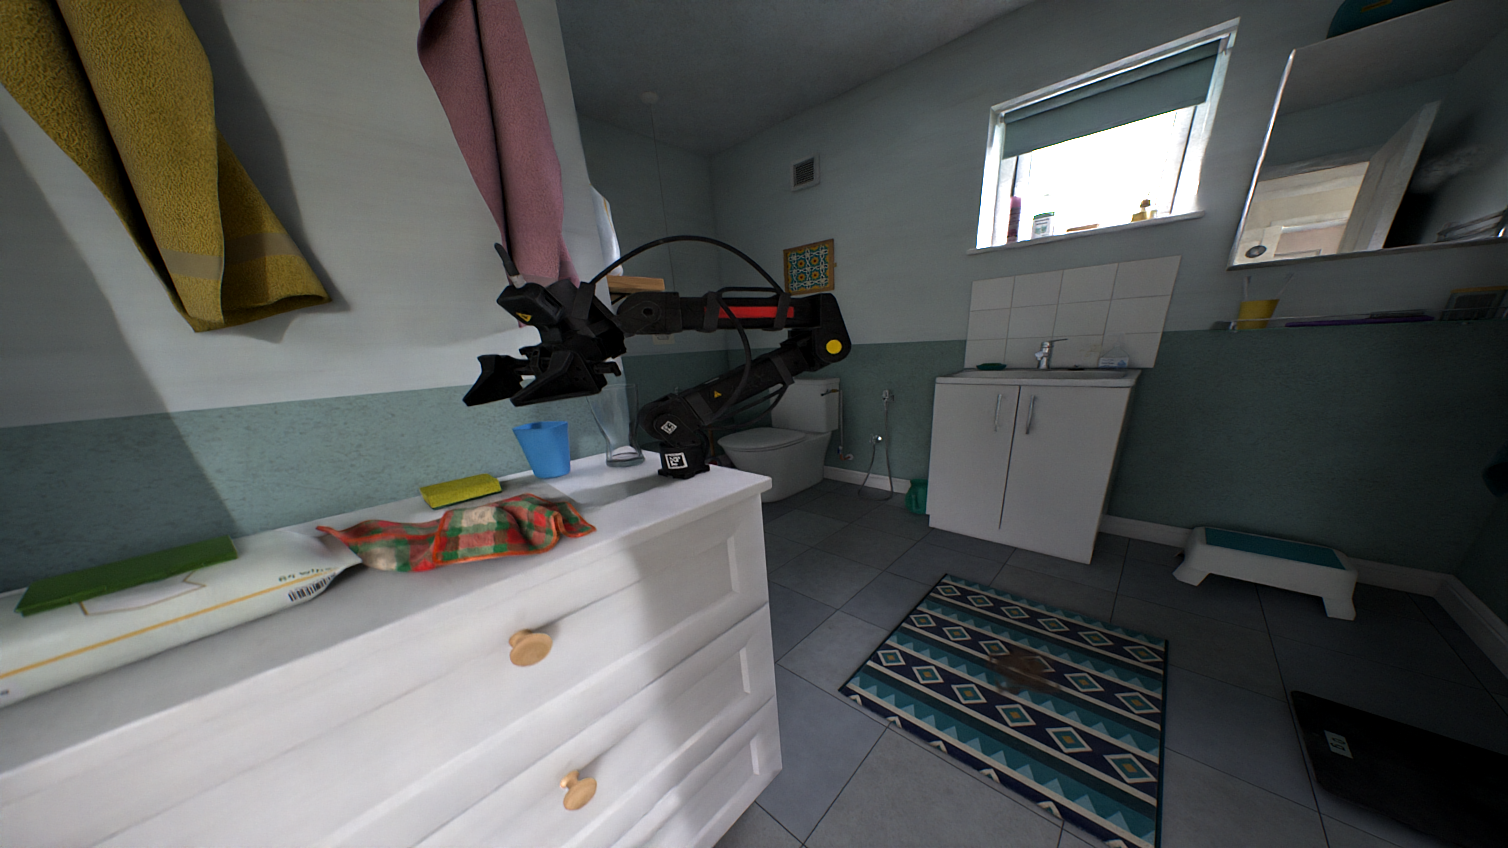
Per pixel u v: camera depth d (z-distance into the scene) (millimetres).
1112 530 1730
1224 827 718
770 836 740
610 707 476
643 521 460
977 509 1675
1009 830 730
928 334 1975
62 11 327
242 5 422
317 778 305
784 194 2228
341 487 543
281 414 493
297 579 321
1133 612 1260
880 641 1198
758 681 682
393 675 321
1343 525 1336
